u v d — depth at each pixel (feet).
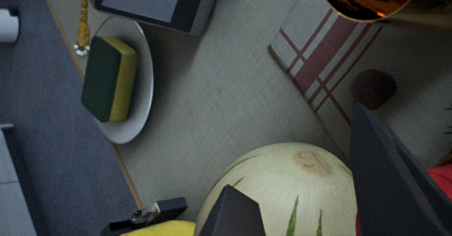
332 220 1.049
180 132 1.857
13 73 9.733
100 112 1.980
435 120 1.155
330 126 1.364
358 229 0.751
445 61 1.133
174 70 1.870
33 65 9.030
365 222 0.260
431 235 0.222
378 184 0.273
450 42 1.124
